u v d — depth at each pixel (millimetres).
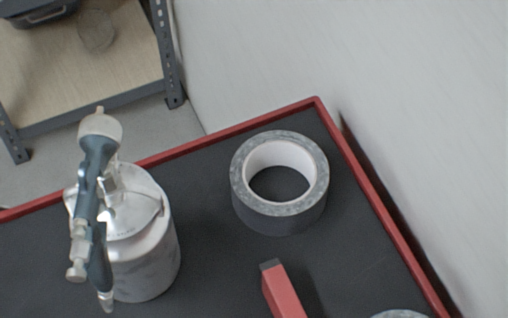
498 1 585
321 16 950
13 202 2006
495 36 606
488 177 700
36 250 882
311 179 905
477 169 714
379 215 894
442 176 790
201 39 1694
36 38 2103
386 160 920
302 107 968
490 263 759
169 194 915
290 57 1130
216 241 884
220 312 842
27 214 905
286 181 922
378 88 864
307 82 1098
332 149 942
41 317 843
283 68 1184
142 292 822
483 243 758
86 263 638
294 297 795
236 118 1649
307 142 889
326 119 952
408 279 858
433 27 695
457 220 795
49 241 888
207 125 2030
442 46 692
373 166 969
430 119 768
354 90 936
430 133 780
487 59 629
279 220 852
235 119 1662
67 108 1988
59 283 862
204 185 921
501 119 643
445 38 682
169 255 803
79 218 618
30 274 868
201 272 866
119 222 727
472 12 625
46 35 2108
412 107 798
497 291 767
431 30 700
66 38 2102
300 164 913
